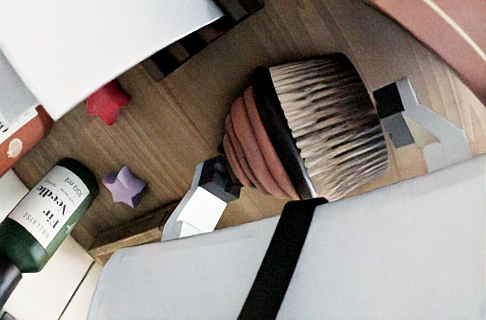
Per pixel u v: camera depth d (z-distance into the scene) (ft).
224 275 0.293
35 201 0.599
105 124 0.645
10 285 0.485
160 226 0.671
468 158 0.208
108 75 0.173
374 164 0.348
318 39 0.439
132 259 0.422
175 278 0.338
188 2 0.300
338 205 0.255
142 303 0.353
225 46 0.483
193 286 0.312
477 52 0.178
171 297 0.325
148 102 0.584
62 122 0.676
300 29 0.437
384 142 0.329
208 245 0.332
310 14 0.419
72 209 0.669
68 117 0.661
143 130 0.628
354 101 0.321
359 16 0.399
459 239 0.164
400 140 0.326
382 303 0.180
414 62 0.414
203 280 0.308
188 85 0.542
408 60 0.415
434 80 0.419
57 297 0.848
